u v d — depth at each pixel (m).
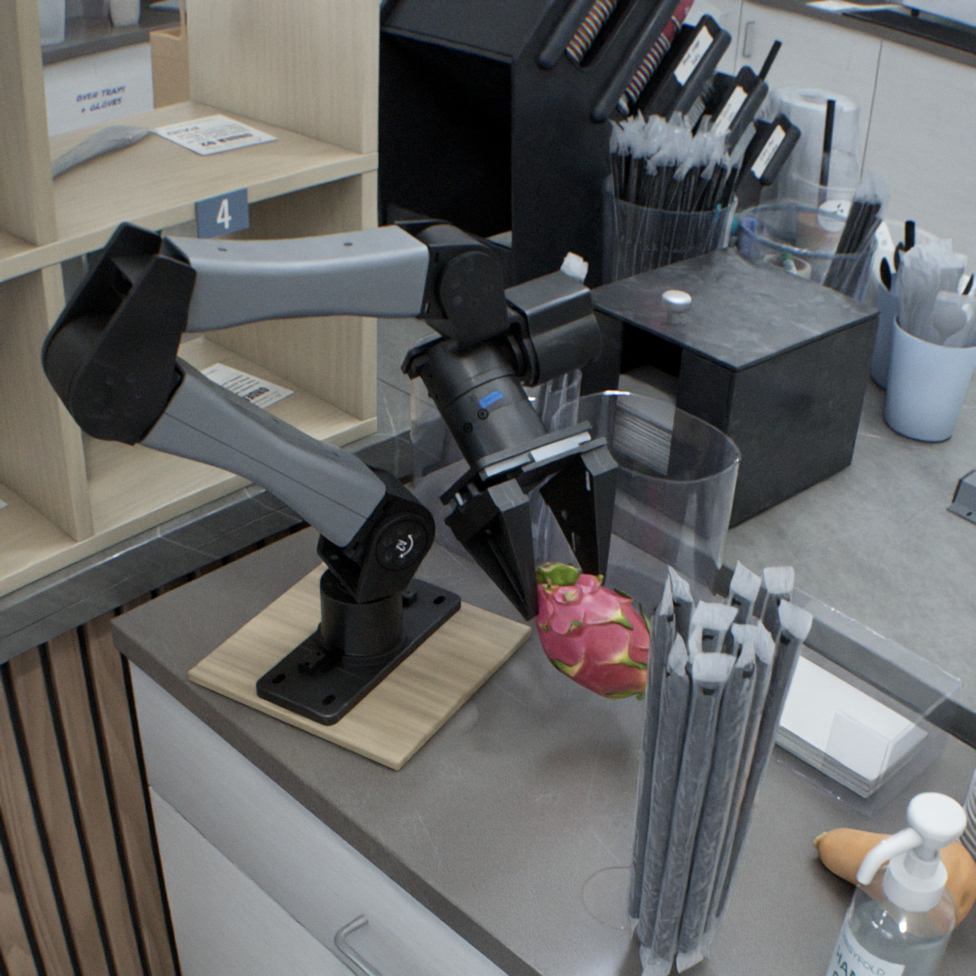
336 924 1.137
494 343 0.995
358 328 1.305
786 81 3.484
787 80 3.480
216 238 1.403
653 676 0.791
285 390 1.415
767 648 0.736
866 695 1.099
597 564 1.039
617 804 1.032
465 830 1.006
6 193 1.007
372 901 1.069
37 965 1.508
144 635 1.155
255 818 1.157
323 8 1.114
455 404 0.989
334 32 1.120
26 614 1.183
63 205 1.079
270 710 1.080
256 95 1.239
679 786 0.812
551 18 1.320
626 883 0.976
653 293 1.257
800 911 0.963
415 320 1.598
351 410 1.377
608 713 1.106
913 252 1.339
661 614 0.759
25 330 1.090
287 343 1.401
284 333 1.397
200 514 1.274
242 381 1.429
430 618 1.152
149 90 2.918
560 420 1.422
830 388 1.279
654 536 1.297
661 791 0.807
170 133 1.224
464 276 0.917
